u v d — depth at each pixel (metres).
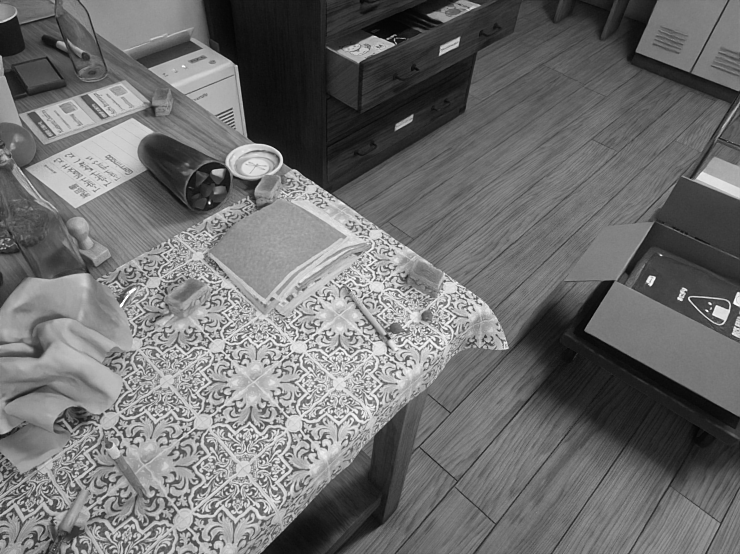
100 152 0.966
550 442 1.518
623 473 1.469
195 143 0.997
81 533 0.549
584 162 2.386
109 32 1.748
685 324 1.326
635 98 2.760
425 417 1.552
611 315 1.391
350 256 0.804
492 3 1.967
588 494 1.428
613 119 2.623
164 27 1.871
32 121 1.017
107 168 0.938
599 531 1.368
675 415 1.590
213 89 1.782
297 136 2.049
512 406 1.586
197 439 0.625
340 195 2.174
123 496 0.580
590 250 1.584
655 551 1.343
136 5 1.763
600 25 3.305
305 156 2.081
